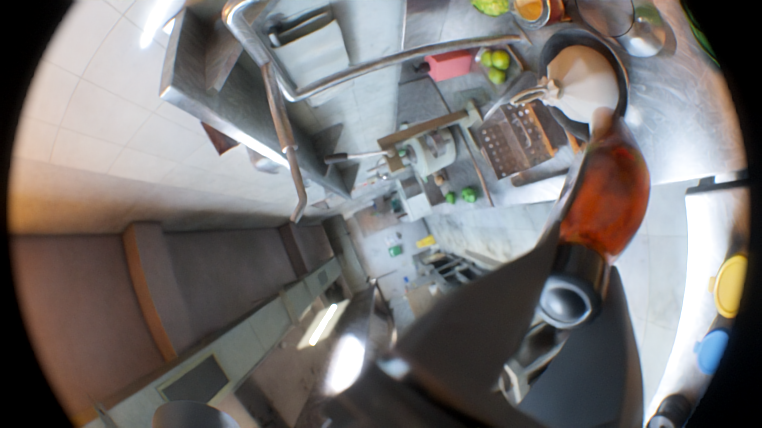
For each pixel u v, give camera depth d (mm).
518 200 647
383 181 3728
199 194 1048
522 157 540
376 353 3080
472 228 3486
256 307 1730
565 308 56
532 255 55
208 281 1517
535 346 1517
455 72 577
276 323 1665
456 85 704
